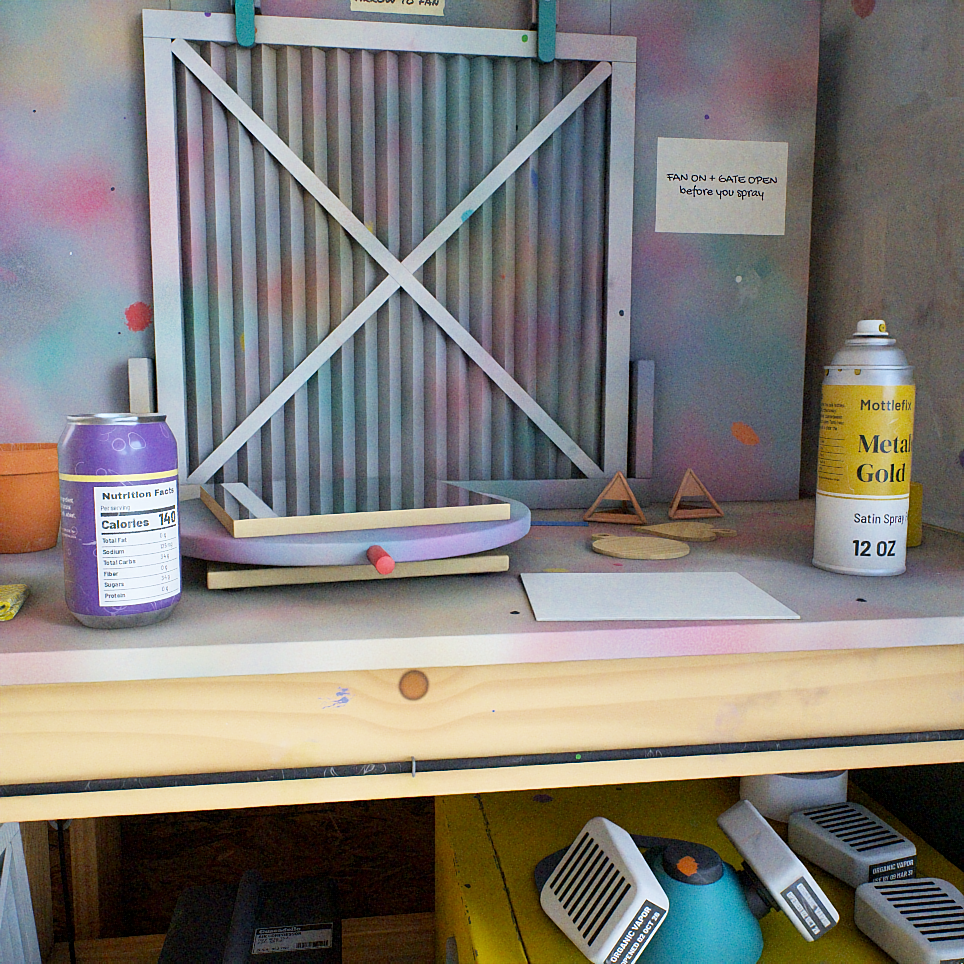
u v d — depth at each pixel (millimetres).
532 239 957
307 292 937
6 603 534
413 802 1557
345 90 916
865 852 735
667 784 930
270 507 644
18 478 714
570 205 957
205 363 929
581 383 990
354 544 576
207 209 913
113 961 1261
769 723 569
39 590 610
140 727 514
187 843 1510
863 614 555
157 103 882
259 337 936
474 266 955
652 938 627
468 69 934
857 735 575
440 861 910
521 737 547
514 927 690
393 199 933
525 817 860
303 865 1543
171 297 905
